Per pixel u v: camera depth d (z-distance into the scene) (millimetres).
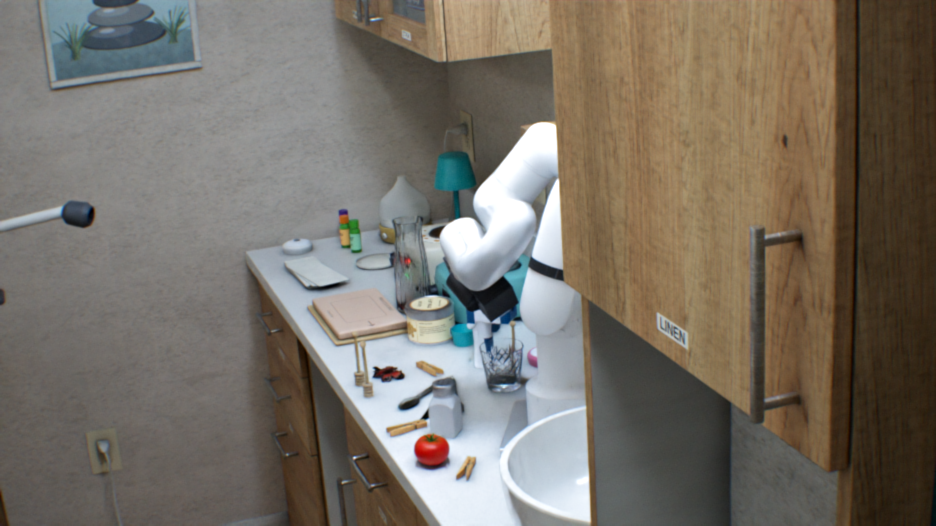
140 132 3362
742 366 1101
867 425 997
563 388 2301
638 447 1517
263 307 3535
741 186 1054
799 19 934
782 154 988
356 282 3219
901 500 1030
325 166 3546
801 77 945
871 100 919
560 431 2113
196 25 3318
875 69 913
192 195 3450
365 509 2737
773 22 967
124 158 3366
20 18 3187
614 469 1515
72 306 3424
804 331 1000
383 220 3482
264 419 3685
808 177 960
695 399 1525
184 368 3570
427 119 3603
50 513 3555
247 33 3383
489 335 2649
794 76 954
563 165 1391
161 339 3527
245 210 3508
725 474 1569
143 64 3312
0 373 3408
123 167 3372
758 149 1019
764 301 986
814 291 978
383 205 3473
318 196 3563
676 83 1127
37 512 3542
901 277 970
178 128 3391
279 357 3427
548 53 2913
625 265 1288
